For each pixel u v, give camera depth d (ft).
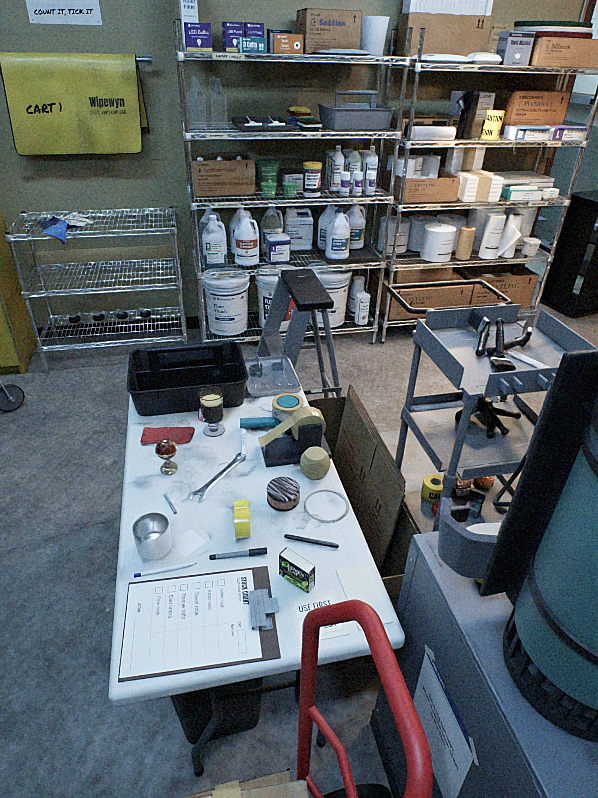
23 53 8.878
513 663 2.901
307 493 4.764
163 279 11.887
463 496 7.242
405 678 4.247
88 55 9.084
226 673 3.399
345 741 5.264
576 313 13.767
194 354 6.325
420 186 10.514
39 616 6.316
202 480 4.870
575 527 2.277
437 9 9.622
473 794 3.239
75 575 6.813
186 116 8.818
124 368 11.109
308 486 4.839
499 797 2.921
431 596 3.565
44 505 7.816
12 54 8.844
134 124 9.754
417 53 9.085
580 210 12.915
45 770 4.983
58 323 11.410
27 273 11.165
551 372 5.225
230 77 9.990
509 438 6.449
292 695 5.626
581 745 2.652
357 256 11.358
